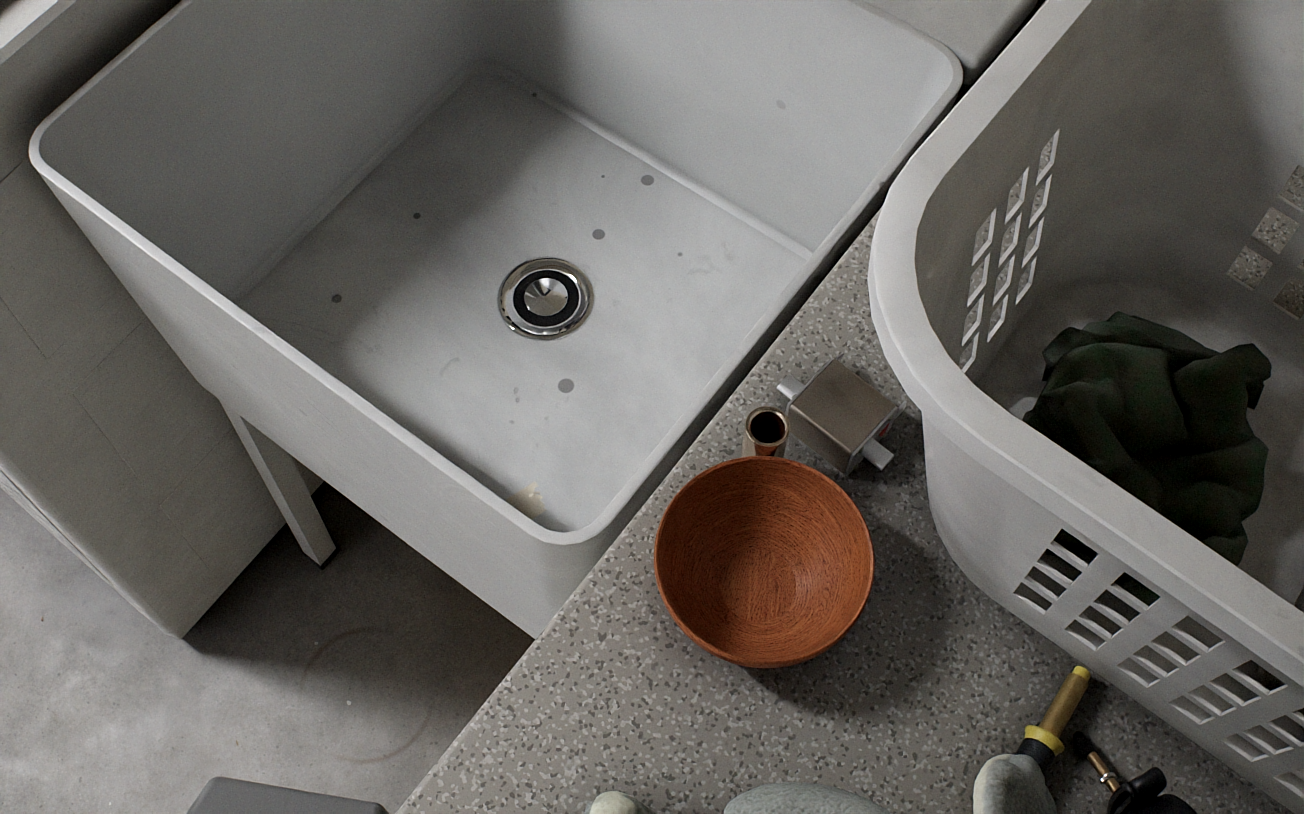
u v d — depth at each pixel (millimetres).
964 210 644
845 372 803
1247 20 708
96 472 1283
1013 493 608
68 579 1687
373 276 1255
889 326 562
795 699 741
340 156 1269
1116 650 690
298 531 1598
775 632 746
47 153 952
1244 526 788
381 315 1235
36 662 1634
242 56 1084
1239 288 829
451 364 1212
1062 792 718
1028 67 629
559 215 1289
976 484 635
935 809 714
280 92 1148
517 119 1343
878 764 725
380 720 1612
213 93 1078
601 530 809
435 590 1690
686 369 1213
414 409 1191
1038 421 772
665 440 836
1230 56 728
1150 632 634
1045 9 647
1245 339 847
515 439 1179
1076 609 680
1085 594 653
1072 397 768
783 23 1072
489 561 967
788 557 771
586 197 1299
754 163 1227
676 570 747
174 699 1618
